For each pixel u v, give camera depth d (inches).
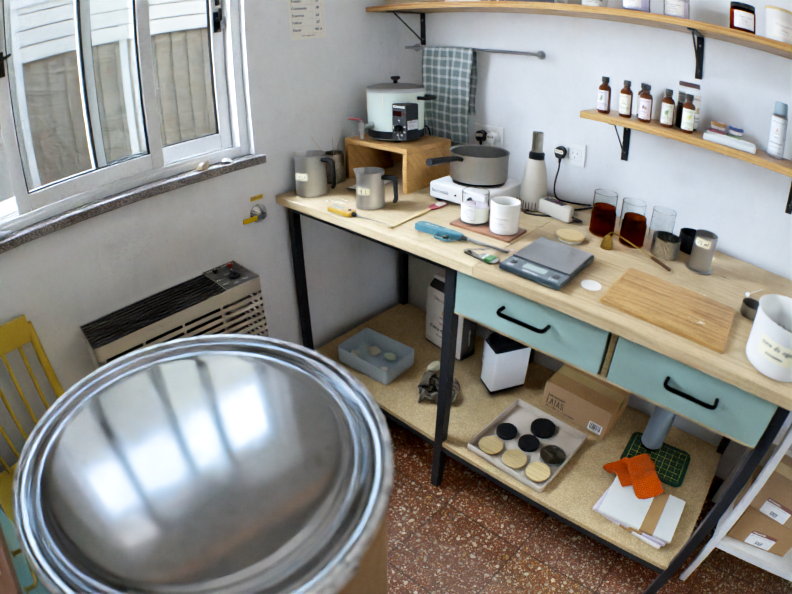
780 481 33.40
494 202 46.91
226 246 60.17
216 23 50.11
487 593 47.25
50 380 44.47
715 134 38.41
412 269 85.30
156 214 51.56
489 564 50.91
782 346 24.70
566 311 37.11
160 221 52.24
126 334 51.52
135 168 48.99
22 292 41.94
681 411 32.43
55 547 17.33
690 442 52.94
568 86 52.38
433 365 69.62
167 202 52.08
